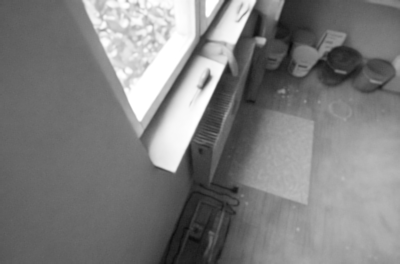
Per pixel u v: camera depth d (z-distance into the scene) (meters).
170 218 1.101
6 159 0.199
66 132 0.259
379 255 1.222
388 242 1.255
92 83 0.274
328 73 1.843
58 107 0.236
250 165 1.535
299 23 2.037
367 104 1.802
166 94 0.736
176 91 0.742
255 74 1.654
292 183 1.458
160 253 1.148
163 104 0.713
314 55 1.846
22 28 0.177
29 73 0.194
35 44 0.191
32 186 0.236
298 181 1.464
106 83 0.300
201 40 0.891
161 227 0.960
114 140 0.367
